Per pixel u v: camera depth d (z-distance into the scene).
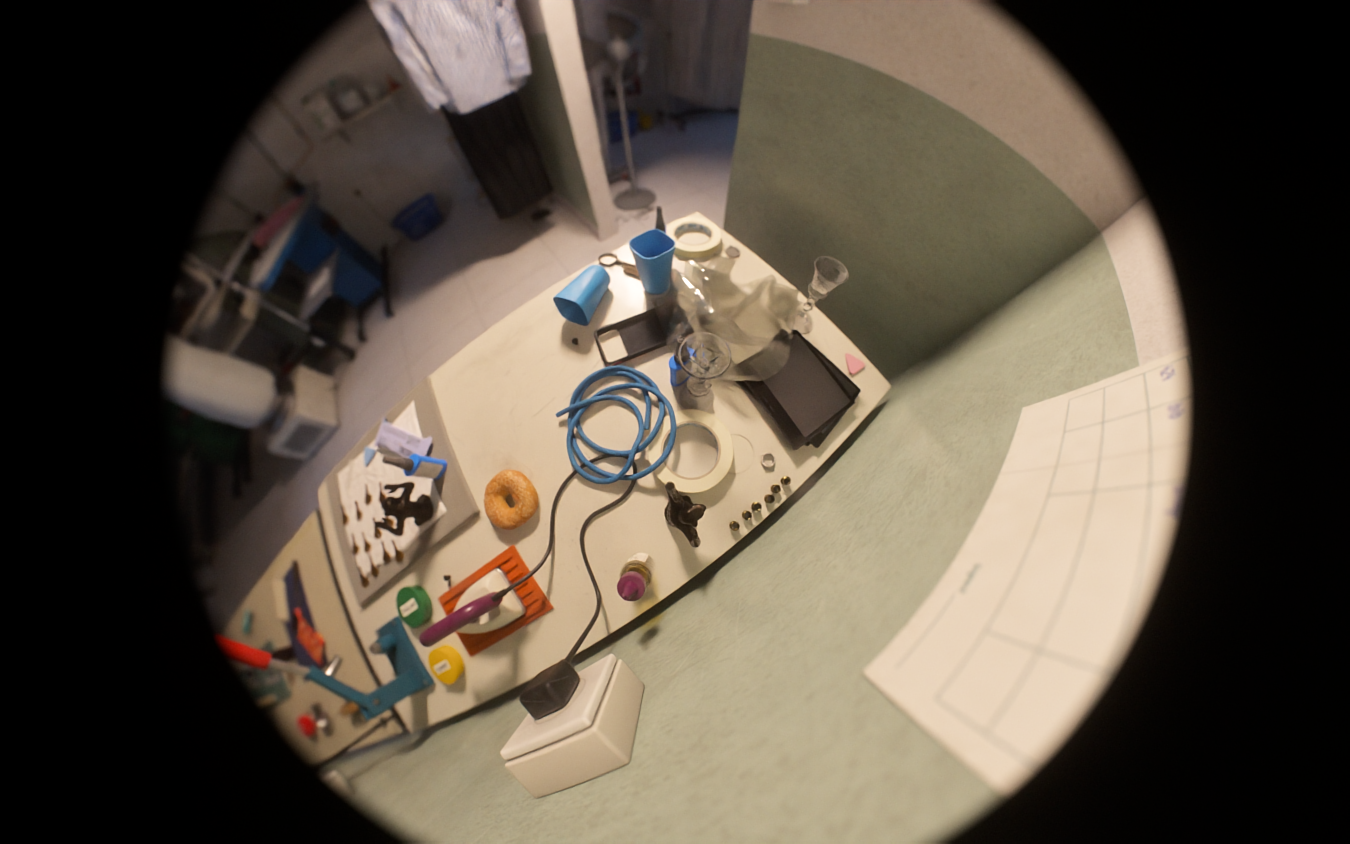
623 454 0.372
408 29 0.297
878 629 0.098
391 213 1.578
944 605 0.080
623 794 0.075
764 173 0.479
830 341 0.443
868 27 0.154
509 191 1.182
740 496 0.366
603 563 0.338
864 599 0.125
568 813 0.067
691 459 0.383
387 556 0.311
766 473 0.375
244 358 1.109
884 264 0.408
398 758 0.161
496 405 0.410
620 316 0.459
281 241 0.602
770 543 0.313
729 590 0.269
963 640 0.060
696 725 0.109
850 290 0.511
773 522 0.375
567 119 0.882
